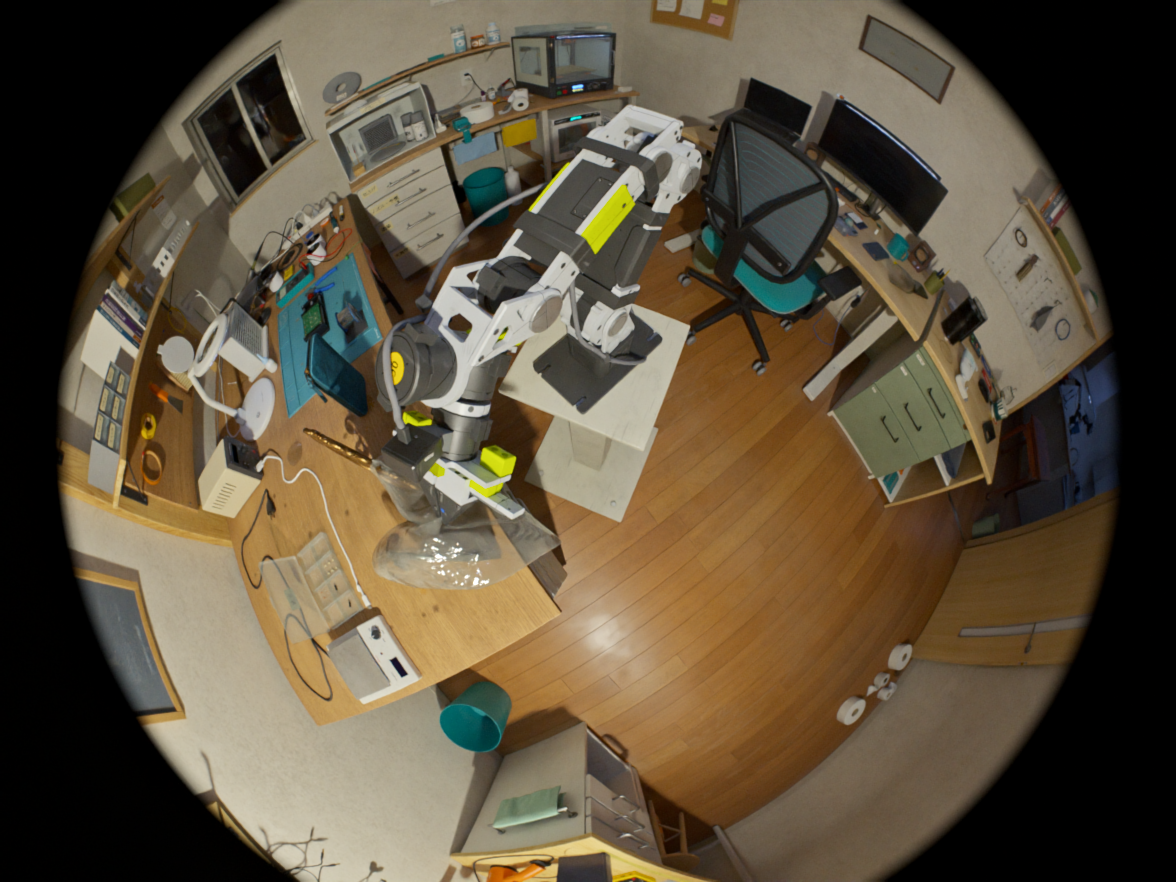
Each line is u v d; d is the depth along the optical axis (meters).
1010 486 0.953
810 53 0.448
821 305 0.979
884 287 0.765
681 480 1.313
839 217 0.811
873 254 0.815
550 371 0.612
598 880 0.190
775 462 1.335
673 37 0.868
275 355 0.641
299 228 0.773
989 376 0.679
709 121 1.324
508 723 1.013
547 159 1.411
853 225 0.860
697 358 1.467
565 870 0.235
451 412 0.333
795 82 0.693
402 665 0.438
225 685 0.205
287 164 0.769
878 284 0.766
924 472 1.098
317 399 0.602
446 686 1.051
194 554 0.338
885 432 1.085
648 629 1.148
